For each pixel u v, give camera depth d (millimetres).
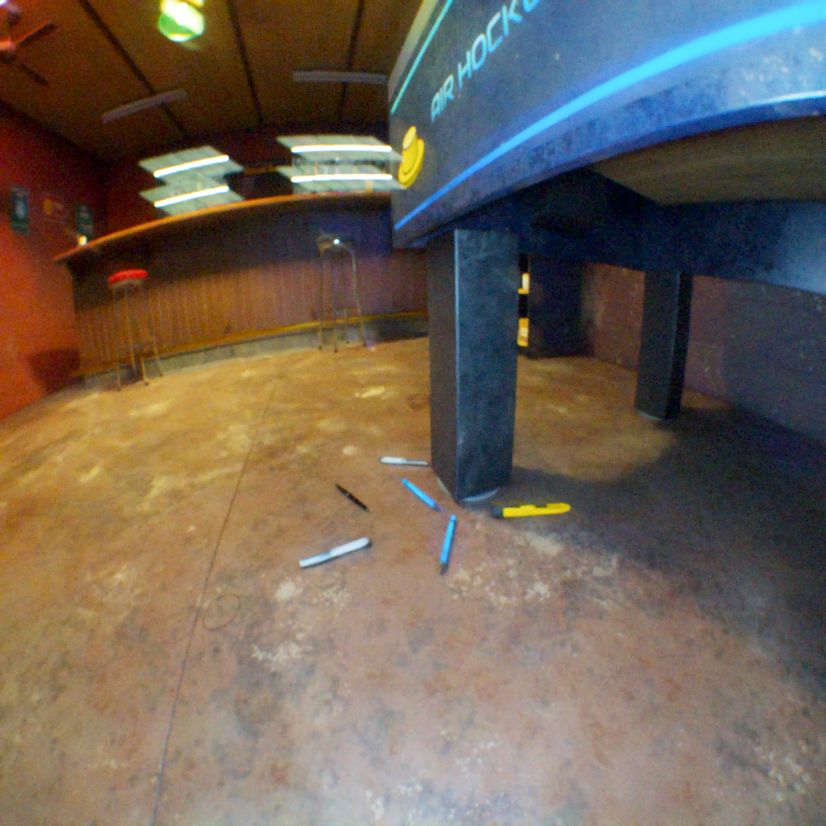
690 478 607
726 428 816
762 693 178
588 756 218
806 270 433
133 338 2232
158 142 3240
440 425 676
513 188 296
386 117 4325
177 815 157
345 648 365
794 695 148
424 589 454
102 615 327
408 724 280
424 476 751
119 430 1092
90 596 349
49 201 1933
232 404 1345
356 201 2527
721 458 656
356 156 4503
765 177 415
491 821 189
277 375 1821
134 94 2123
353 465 812
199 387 1709
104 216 3168
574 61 173
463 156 364
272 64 2651
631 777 185
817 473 460
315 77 2995
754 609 273
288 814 190
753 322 864
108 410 1402
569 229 882
